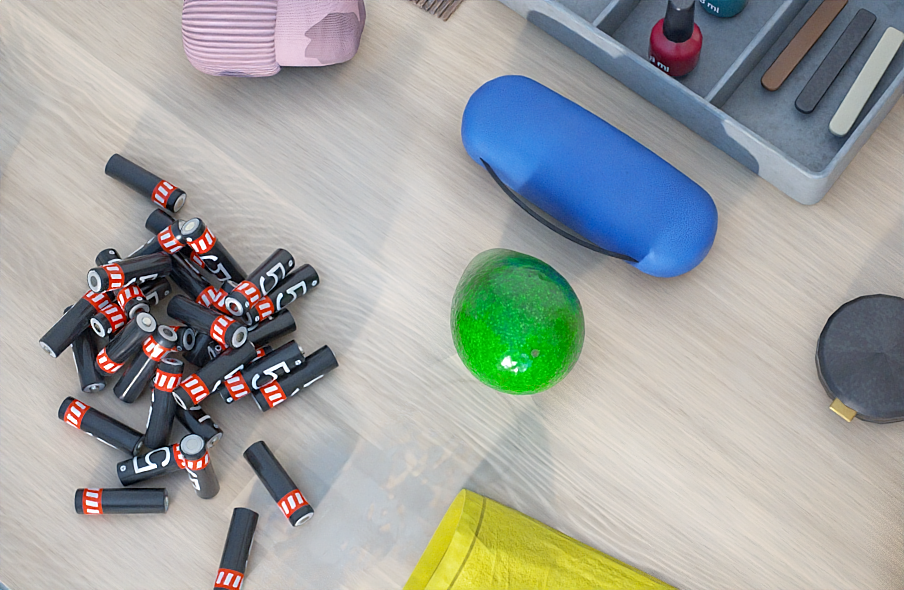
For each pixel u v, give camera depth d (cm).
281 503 95.7
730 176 103.2
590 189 98.8
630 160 99.6
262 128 105.4
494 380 92.5
